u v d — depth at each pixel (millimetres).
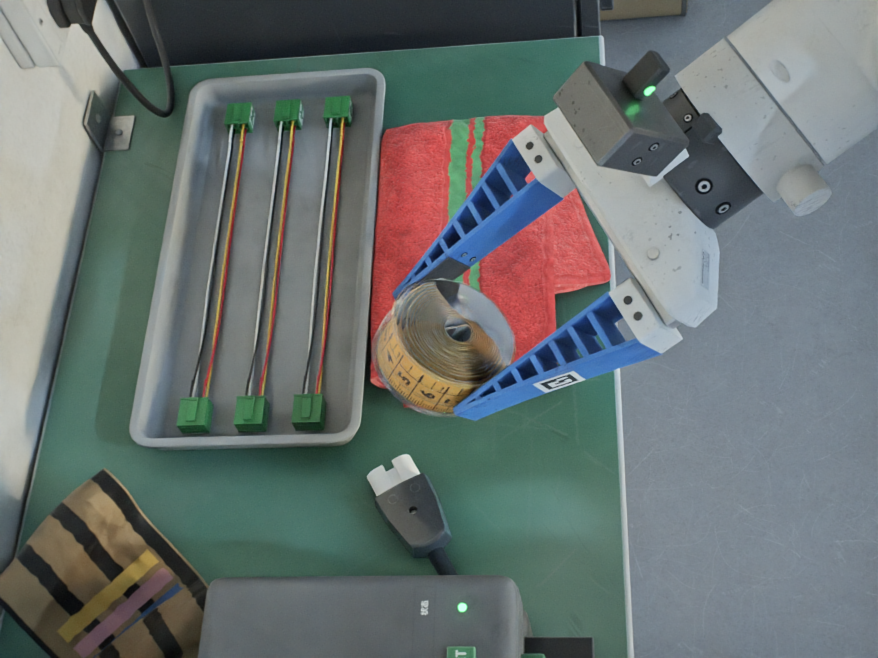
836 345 1936
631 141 485
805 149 525
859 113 517
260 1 1118
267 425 926
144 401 926
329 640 693
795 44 512
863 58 503
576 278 937
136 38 1168
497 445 893
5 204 925
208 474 916
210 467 918
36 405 962
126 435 944
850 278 1994
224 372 956
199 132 1076
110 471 929
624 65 2298
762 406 1900
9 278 926
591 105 494
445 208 969
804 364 1927
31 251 964
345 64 1111
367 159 1046
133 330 994
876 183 2081
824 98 512
